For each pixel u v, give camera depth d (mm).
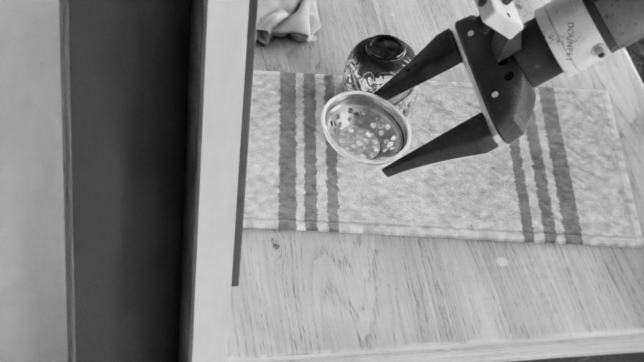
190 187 977
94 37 930
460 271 1521
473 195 1597
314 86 1705
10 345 1080
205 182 1018
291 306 1469
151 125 977
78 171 990
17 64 938
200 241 1049
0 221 1010
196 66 914
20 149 977
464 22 1447
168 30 935
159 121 976
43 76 946
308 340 1440
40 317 1068
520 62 1390
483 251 1544
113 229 1025
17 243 1024
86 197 1004
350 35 1784
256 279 1491
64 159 953
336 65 1741
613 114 1711
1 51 930
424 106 1695
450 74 1746
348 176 1603
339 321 1460
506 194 1602
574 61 1384
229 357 1418
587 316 1490
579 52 1379
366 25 1800
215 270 1067
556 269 1533
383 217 1562
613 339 1484
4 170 985
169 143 988
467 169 1625
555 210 1590
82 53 935
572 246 1559
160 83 958
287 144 1632
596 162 1650
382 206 1574
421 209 1575
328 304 1475
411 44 1781
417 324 1465
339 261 1518
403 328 1460
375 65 1632
